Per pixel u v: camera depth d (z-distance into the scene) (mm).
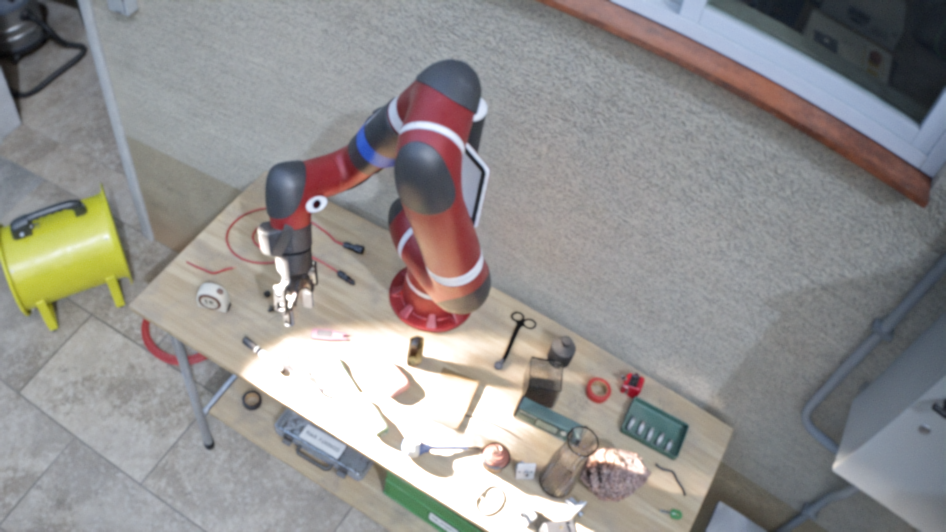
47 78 3374
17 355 2687
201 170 2335
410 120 1107
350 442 1693
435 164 1088
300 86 1774
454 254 1275
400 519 2163
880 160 1009
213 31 1782
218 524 2400
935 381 1045
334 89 1717
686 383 1756
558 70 1316
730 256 1392
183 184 2466
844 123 1046
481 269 1371
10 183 3088
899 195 1037
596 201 1514
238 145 2118
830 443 1507
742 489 1909
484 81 1444
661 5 1127
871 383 1358
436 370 1774
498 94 1450
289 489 2452
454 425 1702
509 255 1816
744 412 1694
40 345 2705
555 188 1558
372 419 1682
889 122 989
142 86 2149
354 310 1850
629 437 1695
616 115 1315
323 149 1918
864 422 1300
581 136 1407
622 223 1514
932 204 1002
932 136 949
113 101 2280
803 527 1848
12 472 2479
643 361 1799
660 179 1365
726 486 1946
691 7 1080
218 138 2146
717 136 1208
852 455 1292
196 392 2196
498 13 1291
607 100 1301
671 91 1199
